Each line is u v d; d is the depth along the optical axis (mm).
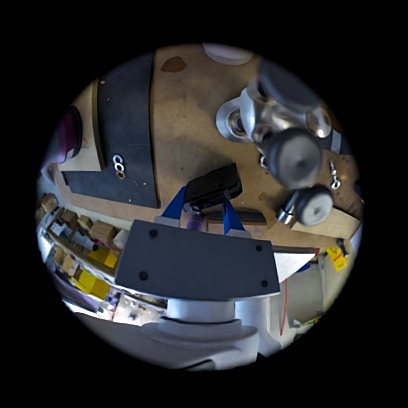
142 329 54
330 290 1100
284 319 1066
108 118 151
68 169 210
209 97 131
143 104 139
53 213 1847
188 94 131
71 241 3544
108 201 283
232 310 73
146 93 128
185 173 210
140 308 4403
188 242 96
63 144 121
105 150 191
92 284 1938
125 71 97
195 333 52
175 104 142
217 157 185
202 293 74
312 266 1727
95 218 1896
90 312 2866
